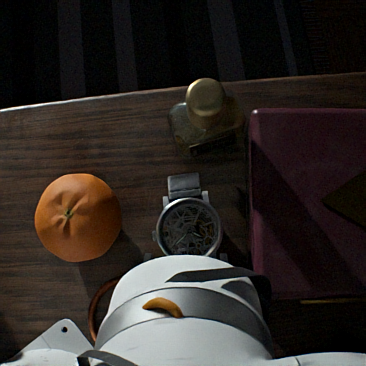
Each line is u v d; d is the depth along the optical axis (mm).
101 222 334
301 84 391
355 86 389
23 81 1198
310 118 314
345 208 303
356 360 134
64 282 375
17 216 385
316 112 315
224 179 382
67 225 330
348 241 300
